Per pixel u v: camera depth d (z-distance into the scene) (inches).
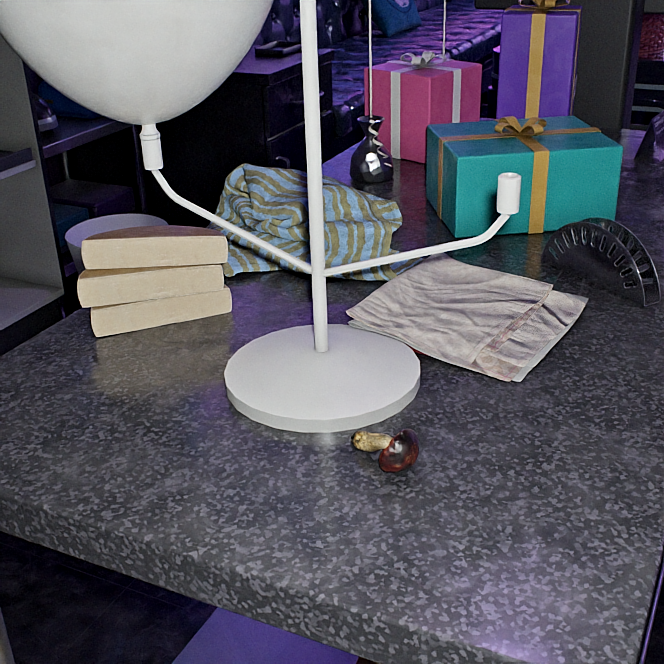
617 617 20.62
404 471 25.93
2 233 99.58
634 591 21.35
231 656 47.54
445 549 22.87
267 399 28.57
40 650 58.70
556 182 41.68
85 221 100.41
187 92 27.00
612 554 22.53
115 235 34.63
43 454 27.24
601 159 41.46
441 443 27.15
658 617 59.72
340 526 23.81
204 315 35.51
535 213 42.21
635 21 59.57
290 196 41.51
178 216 119.54
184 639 59.19
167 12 24.08
